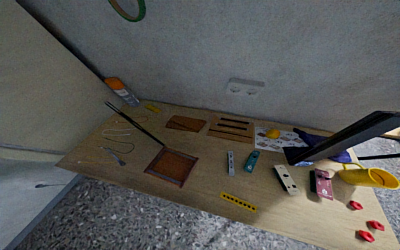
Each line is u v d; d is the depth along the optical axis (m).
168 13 0.278
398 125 0.231
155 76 0.498
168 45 0.354
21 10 0.308
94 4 0.298
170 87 0.545
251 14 0.246
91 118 0.568
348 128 0.274
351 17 0.217
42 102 0.398
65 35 0.410
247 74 0.383
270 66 0.340
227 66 0.373
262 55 0.317
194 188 0.399
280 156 0.473
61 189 1.028
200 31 0.298
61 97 0.440
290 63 0.319
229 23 0.269
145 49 0.386
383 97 0.346
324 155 0.355
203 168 0.442
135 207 1.007
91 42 0.411
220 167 0.444
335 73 0.315
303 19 0.234
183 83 0.498
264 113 0.561
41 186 0.845
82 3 0.302
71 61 0.433
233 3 0.237
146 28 0.323
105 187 1.102
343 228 0.337
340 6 0.208
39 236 0.891
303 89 0.385
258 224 0.341
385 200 1.049
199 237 0.892
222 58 0.352
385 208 1.012
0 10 0.283
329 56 0.282
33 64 0.355
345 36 0.243
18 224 0.835
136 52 0.406
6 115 0.340
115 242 0.873
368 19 0.214
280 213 0.358
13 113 0.350
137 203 1.025
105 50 0.430
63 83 0.432
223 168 0.442
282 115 0.542
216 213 0.357
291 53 0.296
